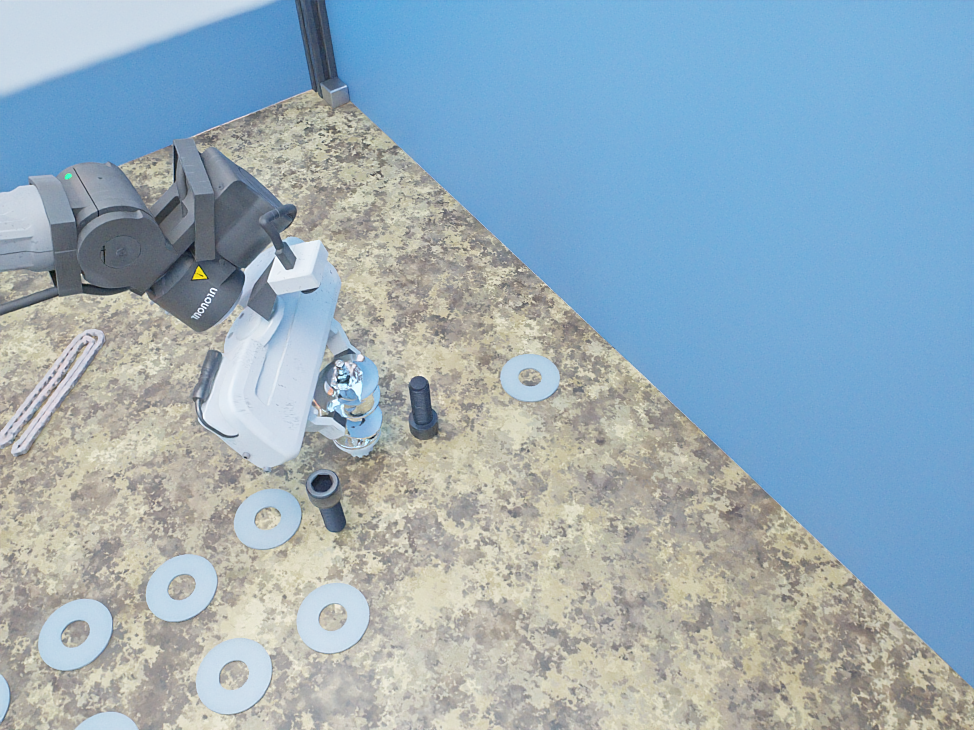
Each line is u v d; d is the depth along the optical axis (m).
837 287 0.557
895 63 0.444
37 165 0.984
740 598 0.681
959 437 0.529
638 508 0.735
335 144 1.072
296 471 0.762
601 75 0.659
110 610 0.678
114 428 0.794
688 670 0.644
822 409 0.628
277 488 0.751
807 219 0.550
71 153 1.000
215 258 0.588
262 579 0.695
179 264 0.581
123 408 0.808
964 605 0.597
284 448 0.609
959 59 0.413
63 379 0.832
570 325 0.872
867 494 0.630
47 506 0.740
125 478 0.758
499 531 0.722
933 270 0.486
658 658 0.651
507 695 0.634
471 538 0.718
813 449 0.660
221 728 0.619
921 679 0.637
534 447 0.777
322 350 0.682
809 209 0.545
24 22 0.873
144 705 0.630
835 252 0.544
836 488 0.658
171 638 0.663
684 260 0.684
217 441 0.783
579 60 0.673
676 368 0.772
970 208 0.447
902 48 0.436
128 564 0.704
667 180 0.653
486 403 0.809
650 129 0.640
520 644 0.659
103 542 0.717
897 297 0.518
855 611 0.673
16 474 0.761
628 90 0.640
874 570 0.666
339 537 0.720
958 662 0.632
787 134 0.530
